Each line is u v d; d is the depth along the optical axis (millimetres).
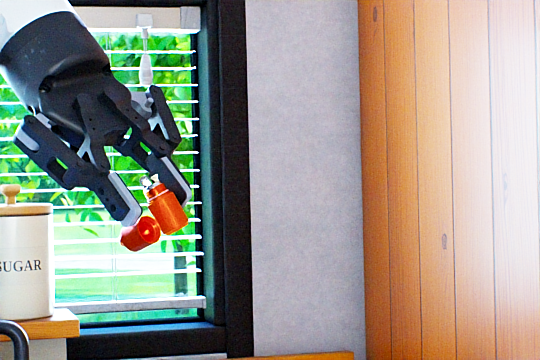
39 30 917
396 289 1395
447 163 1250
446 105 1248
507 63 1116
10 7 925
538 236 1068
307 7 1483
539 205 1065
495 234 1148
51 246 1330
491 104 1149
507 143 1120
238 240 1458
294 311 1479
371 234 1469
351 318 1498
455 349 1243
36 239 1304
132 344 1431
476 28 1176
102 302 1448
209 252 1473
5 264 1290
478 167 1180
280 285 1475
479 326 1187
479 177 1178
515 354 1116
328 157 1490
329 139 1491
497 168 1141
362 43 1482
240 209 1458
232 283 1456
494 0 1138
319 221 1487
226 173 1454
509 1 1109
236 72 1457
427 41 1291
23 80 917
